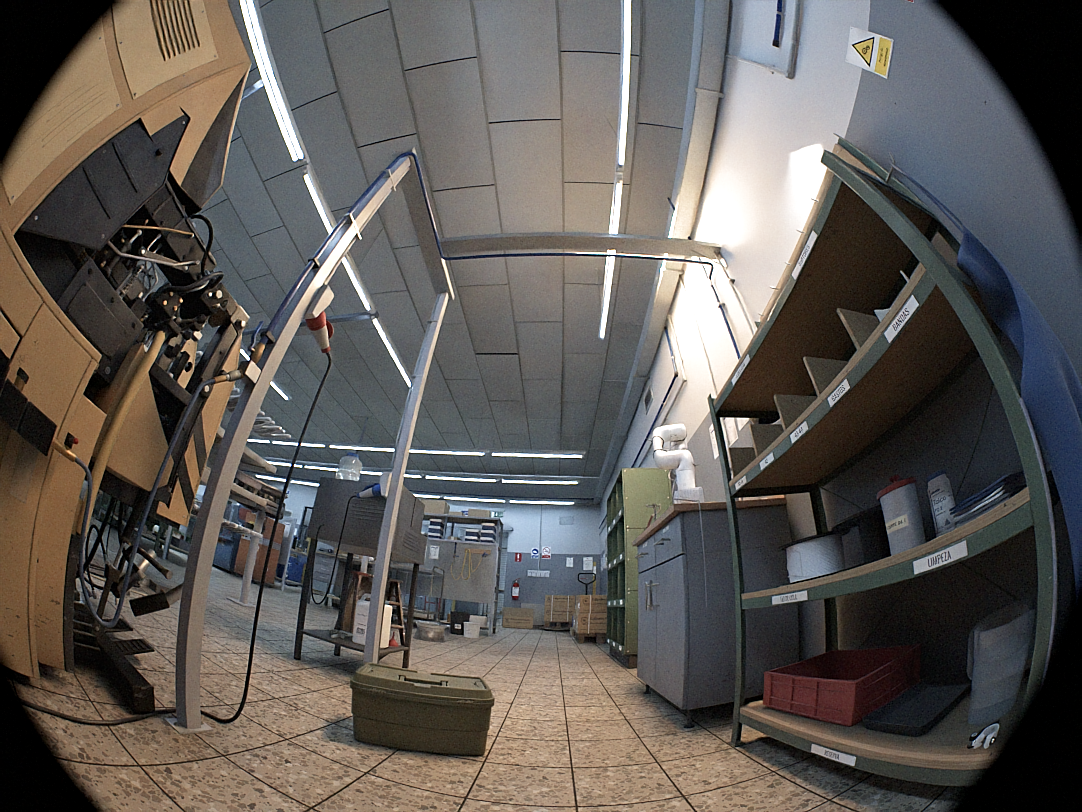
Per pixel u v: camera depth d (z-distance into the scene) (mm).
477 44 1632
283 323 884
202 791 159
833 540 713
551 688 1678
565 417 6250
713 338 2157
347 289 3867
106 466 403
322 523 1692
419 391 1994
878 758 169
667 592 1318
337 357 5049
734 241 1707
